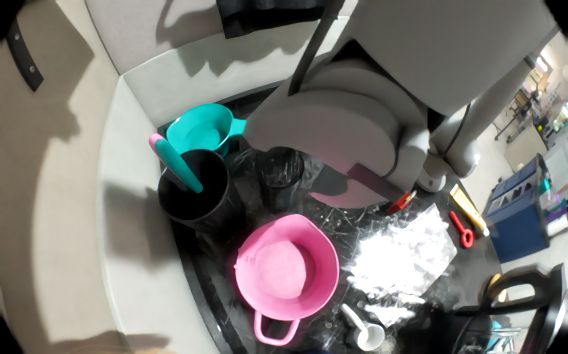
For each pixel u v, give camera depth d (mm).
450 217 308
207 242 293
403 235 293
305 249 286
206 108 358
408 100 59
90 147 140
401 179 76
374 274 267
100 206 127
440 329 195
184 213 278
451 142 240
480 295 217
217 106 352
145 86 282
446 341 159
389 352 200
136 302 117
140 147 265
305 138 94
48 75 61
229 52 320
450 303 226
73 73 104
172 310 164
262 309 201
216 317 220
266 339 181
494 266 240
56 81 76
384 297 247
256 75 399
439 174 308
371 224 308
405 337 210
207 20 249
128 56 220
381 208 321
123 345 74
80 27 95
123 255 134
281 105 87
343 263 280
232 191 245
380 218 313
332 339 222
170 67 282
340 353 209
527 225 486
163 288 174
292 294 254
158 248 210
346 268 276
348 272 273
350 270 274
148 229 206
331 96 72
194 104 383
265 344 220
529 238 459
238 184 341
